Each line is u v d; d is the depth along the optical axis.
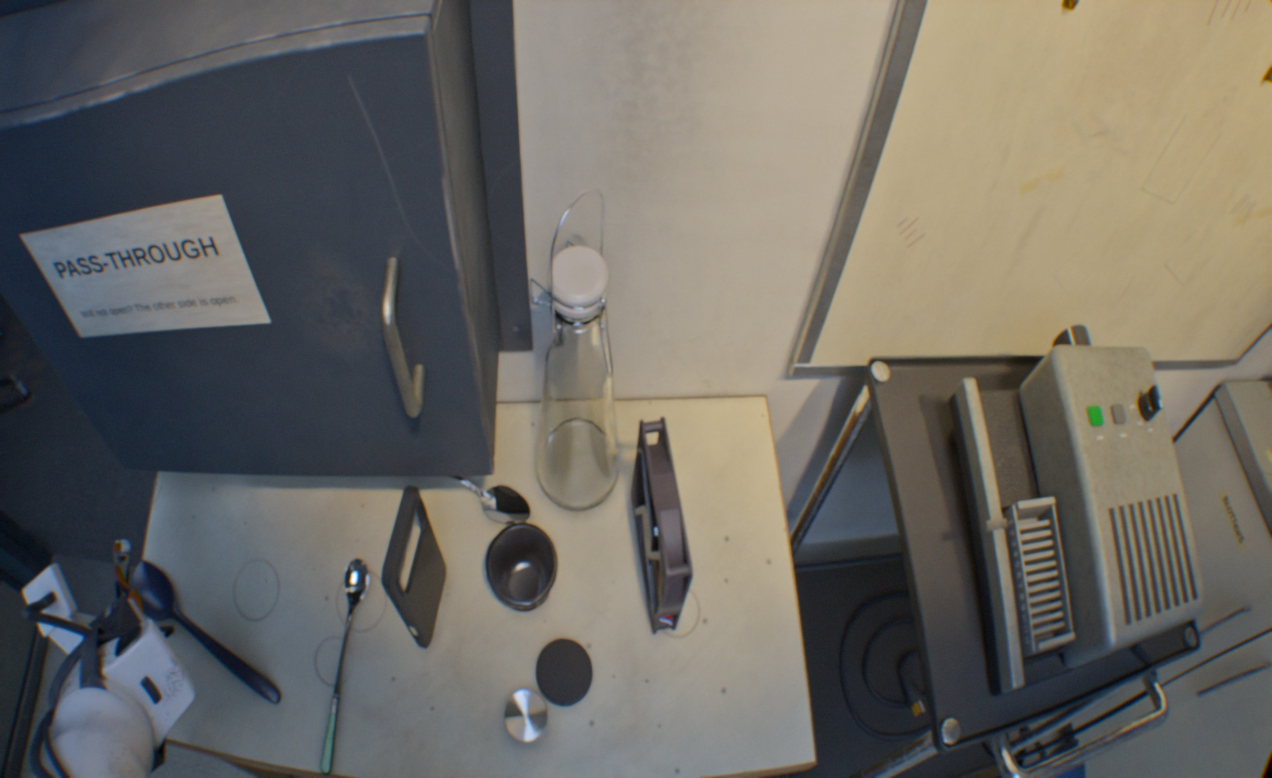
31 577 1.417
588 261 0.577
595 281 0.567
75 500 1.632
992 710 0.568
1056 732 1.479
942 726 0.555
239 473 0.628
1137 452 0.559
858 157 0.587
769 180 0.616
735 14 0.494
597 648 0.702
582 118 0.558
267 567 0.714
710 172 0.607
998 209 0.625
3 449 1.678
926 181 0.600
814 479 1.036
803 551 1.236
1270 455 0.854
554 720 0.664
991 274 0.696
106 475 1.688
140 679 0.395
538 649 0.698
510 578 0.723
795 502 1.087
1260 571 0.833
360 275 0.449
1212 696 0.912
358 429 0.582
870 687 1.065
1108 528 0.526
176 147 0.350
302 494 0.761
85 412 0.537
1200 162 0.557
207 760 1.354
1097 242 0.658
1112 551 0.517
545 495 0.782
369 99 0.352
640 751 0.653
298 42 0.324
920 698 1.031
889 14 0.490
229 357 0.499
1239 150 0.540
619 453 0.812
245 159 0.367
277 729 0.628
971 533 0.660
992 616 0.584
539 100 0.543
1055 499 0.595
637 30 0.502
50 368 1.852
